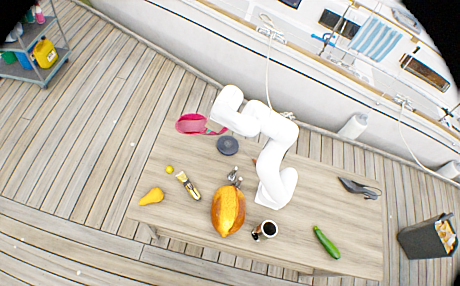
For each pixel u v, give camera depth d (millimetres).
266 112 705
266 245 1083
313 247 1115
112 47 2569
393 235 2196
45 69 2102
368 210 1252
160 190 1050
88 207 1834
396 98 2171
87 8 2768
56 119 2092
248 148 1279
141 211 1050
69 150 1996
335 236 1157
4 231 1632
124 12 2912
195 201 1110
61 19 2672
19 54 1869
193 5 2249
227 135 1259
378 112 2394
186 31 2610
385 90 2265
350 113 2564
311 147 2445
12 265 1551
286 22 2363
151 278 1711
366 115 2389
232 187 1075
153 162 1154
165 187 1113
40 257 1619
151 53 2618
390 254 2107
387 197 2366
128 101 2312
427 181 2580
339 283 1920
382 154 2559
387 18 2020
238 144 1249
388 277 2010
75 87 2269
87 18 2732
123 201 1902
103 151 2045
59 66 2177
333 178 1295
